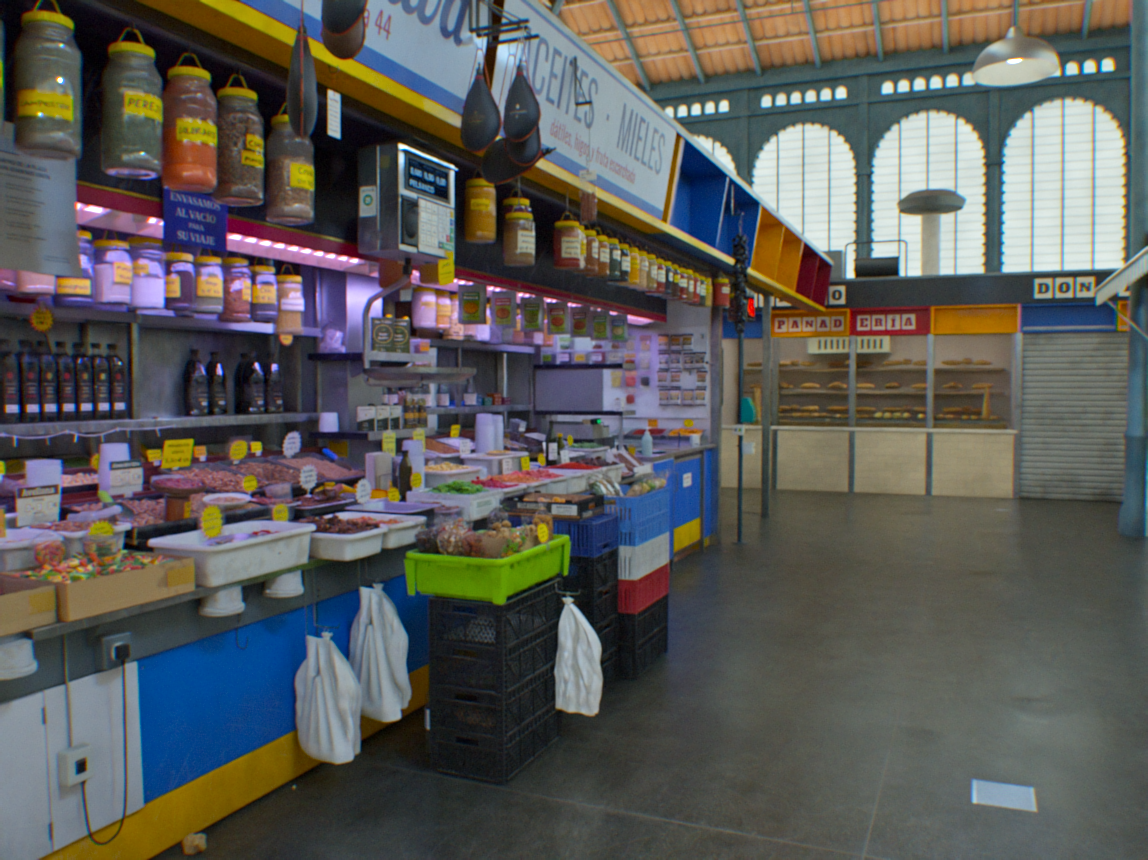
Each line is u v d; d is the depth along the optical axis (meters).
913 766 3.350
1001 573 6.855
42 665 2.313
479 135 3.383
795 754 3.480
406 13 3.148
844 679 4.381
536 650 3.443
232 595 2.786
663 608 4.762
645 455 6.593
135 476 3.299
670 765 3.388
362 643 3.427
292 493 3.941
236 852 2.723
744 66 18.902
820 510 10.487
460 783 3.232
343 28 2.433
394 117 3.444
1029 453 11.472
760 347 14.933
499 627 3.191
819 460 12.499
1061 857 2.660
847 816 2.960
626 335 6.886
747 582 6.608
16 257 2.621
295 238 3.755
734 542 8.294
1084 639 5.016
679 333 8.212
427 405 5.752
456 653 3.465
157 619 2.654
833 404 14.513
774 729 3.741
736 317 7.117
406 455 4.341
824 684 4.310
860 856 2.699
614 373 8.433
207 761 2.857
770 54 18.491
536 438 6.830
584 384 6.773
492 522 3.739
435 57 3.352
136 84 2.338
